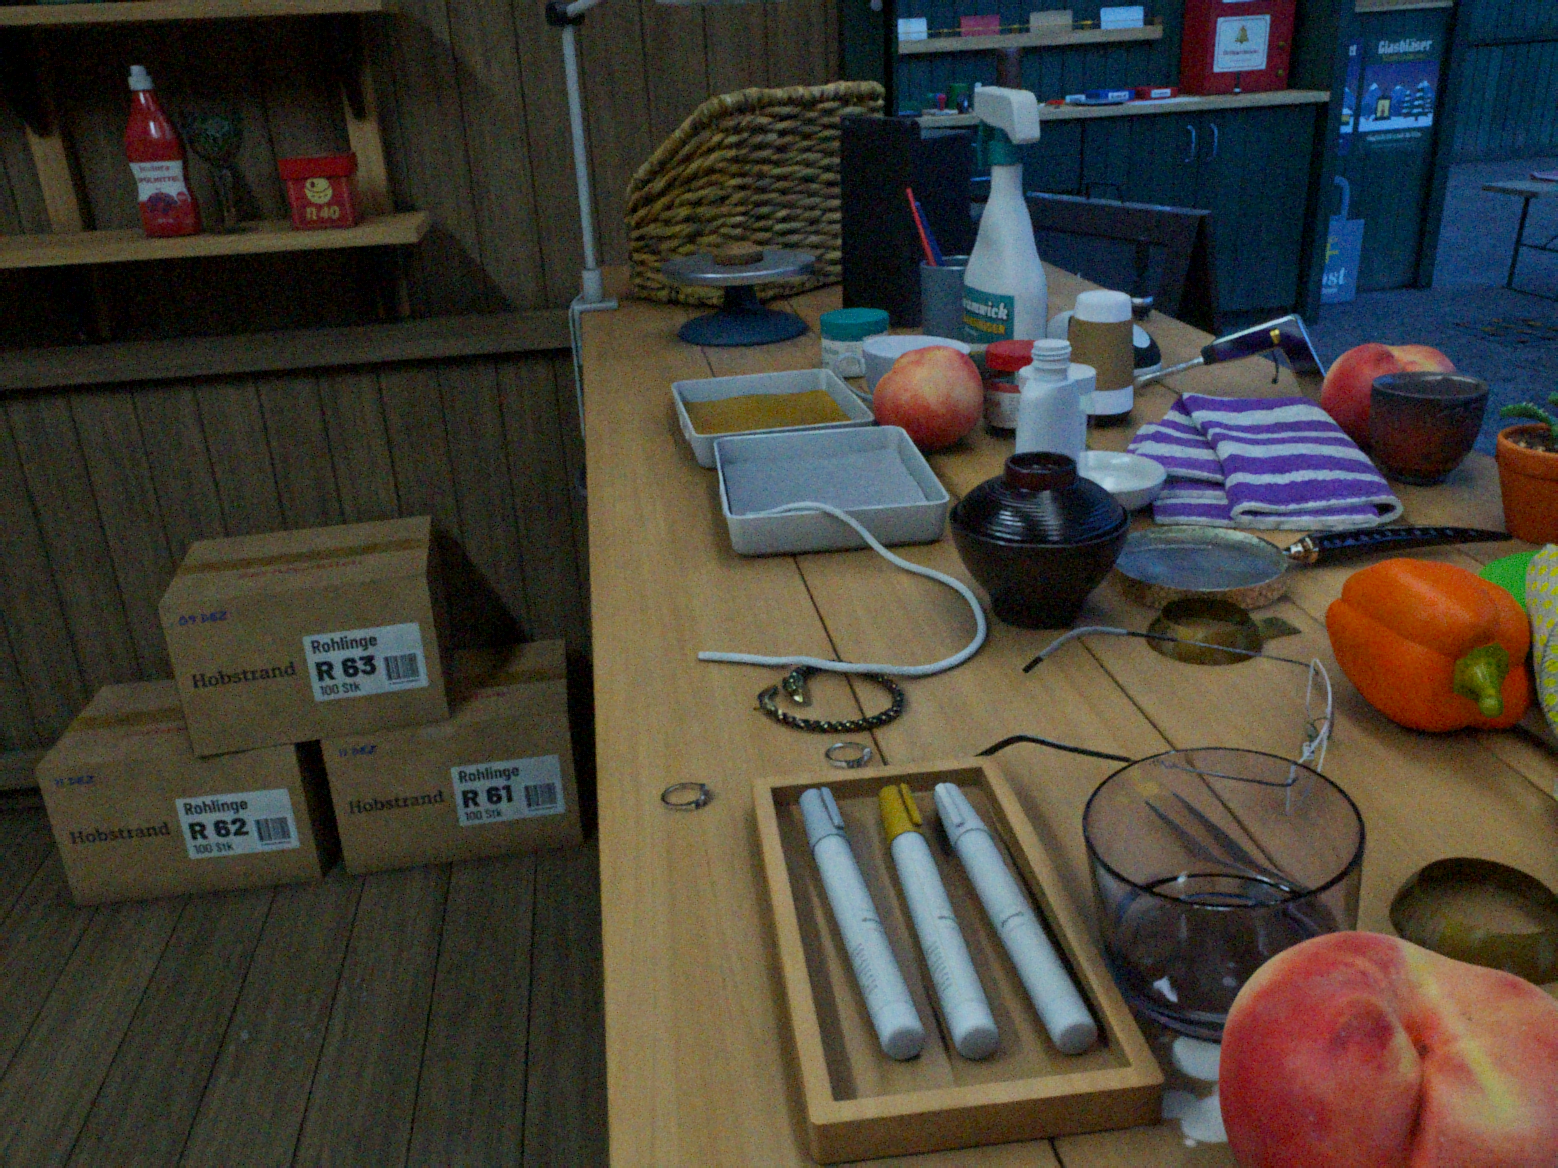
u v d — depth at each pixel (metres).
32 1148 1.610
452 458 2.220
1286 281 5.468
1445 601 0.584
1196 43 5.381
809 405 1.170
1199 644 0.658
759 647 0.740
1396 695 0.601
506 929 1.958
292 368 2.126
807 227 1.745
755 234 1.668
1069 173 5.169
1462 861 0.504
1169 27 5.524
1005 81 5.235
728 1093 0.427
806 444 1.030
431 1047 1.734
